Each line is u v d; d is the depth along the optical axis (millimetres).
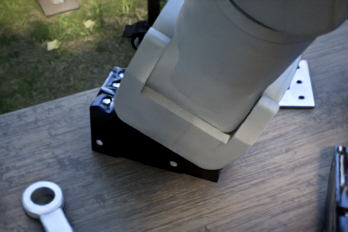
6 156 616
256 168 609
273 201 586
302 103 657
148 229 566
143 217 573
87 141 628
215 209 580
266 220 573
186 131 454
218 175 591
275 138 633
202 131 443
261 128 421
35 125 641
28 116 648
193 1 368
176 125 454
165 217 574
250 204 583
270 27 320
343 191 505
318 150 624
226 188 594
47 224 560
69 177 601
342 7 283
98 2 1974
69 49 1817
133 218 573
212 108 422
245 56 359
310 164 613
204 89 406
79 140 629
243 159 616
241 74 378
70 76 1766
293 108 658
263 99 414
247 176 603
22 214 574
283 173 606
